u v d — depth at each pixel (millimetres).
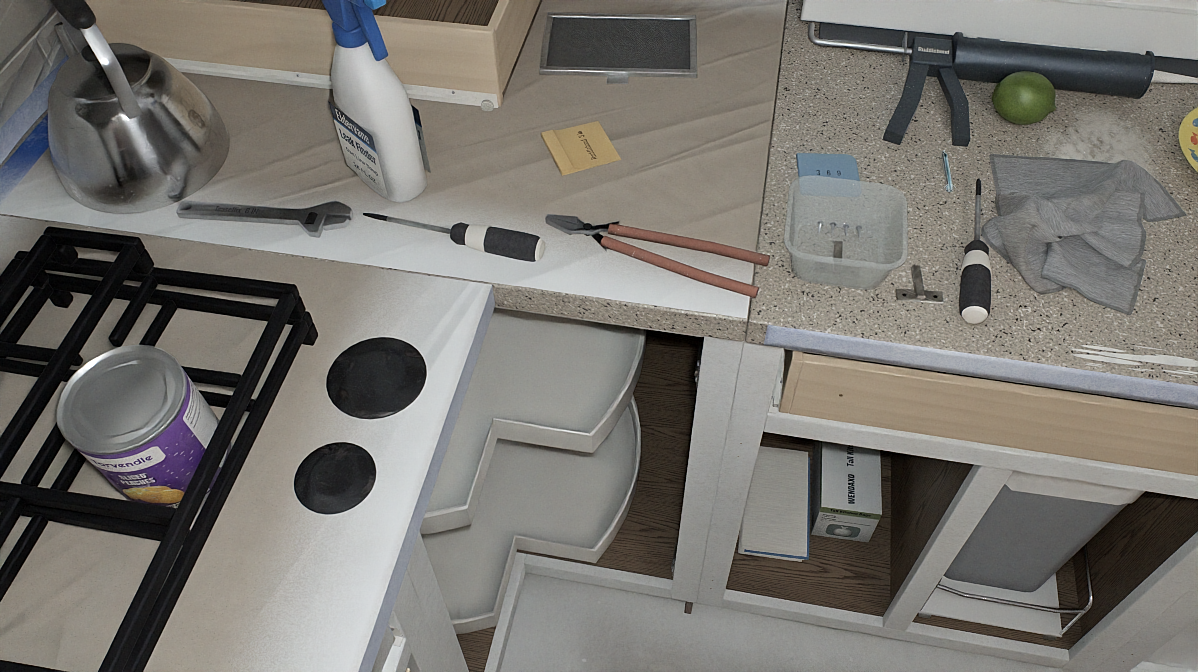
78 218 1077
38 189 1107
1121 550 1463
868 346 970
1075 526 1376
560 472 1724
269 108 1193
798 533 1606
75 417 770
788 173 1112
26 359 954
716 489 1321
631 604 1742
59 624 785
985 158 1124
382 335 968
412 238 1051
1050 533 1406
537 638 1705
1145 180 1090
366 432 896
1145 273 1010
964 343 955
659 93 1202
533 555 1656
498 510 1678
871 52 1253
